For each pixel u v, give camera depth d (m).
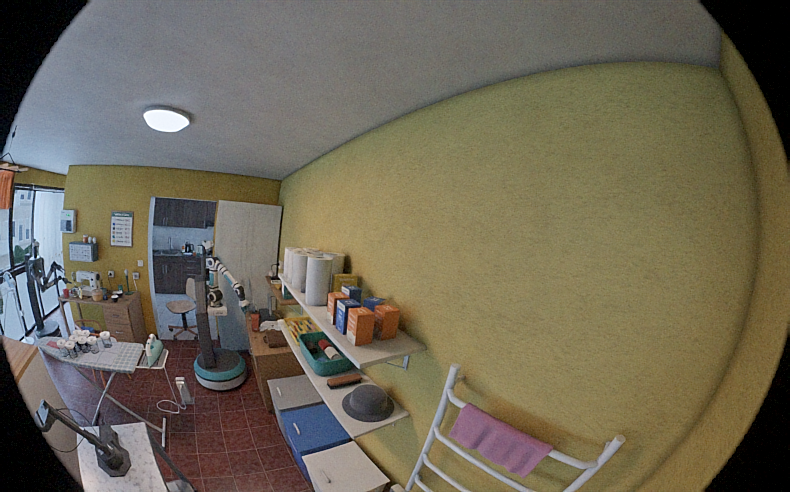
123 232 1.668
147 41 0.210
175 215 3.547
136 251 1.829
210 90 0.621
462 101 0.673
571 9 0.189
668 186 0.247
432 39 0.424
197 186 2.260
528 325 0.498
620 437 0.212
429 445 0.603
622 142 0.319
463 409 0.493
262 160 1.860
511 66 0.464
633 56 0.214
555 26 0.260
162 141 1.091
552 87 0.431
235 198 2.605
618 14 0.129
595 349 0.359
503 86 0.548
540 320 0.476
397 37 0.430
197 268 3.816
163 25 0.189
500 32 0.344
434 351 0.728
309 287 0.988
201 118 0.867
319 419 1.213
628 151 0.312
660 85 0.196
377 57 0.526
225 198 2.522
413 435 0.760
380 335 0.758
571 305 0.421
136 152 1.199
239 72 0.545
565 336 0.421
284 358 1.688
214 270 1.821
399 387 0.850
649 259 0.289
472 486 0.497
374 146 1.085
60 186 1.050
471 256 0.648
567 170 0.435
